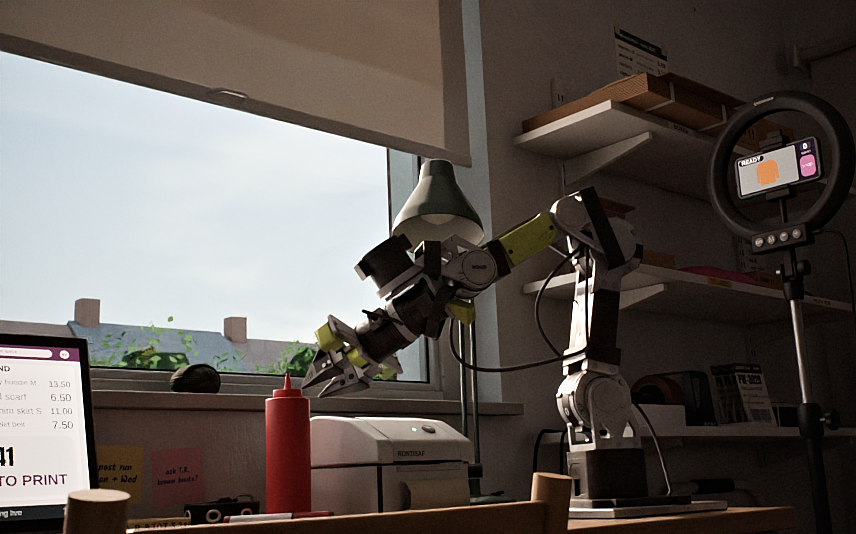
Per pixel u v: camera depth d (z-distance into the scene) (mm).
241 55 1565
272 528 509
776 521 1143
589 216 1232
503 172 1906
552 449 1843
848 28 2727
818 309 2190
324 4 1707
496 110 1928
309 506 1179
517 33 2022
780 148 1605
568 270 1966
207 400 1347
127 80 1413
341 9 1732
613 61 2243
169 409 1331
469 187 1913
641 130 1861
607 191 2126
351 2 1754
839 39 2668
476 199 1893
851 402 2595
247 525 502
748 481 2230
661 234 2236
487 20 1965
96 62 1383
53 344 1007
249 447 1408
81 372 1011
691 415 1871
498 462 1741
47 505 923
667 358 2155
